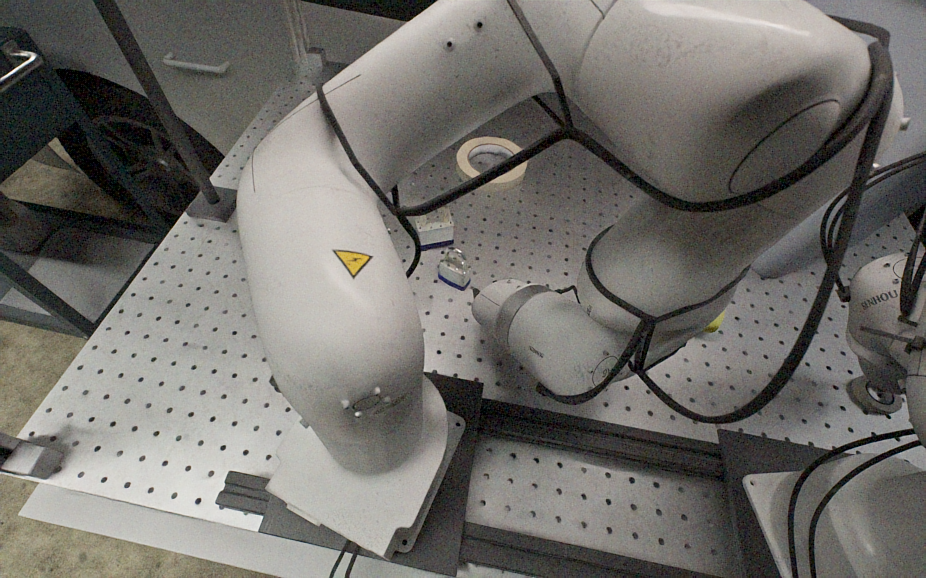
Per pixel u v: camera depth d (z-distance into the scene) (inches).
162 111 19.87
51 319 53.85
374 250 8.16
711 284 10.59
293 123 9.23
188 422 18.20
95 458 17.26
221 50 41.35
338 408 7.63
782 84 5.65
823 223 15.67
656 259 10.59
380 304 7.40
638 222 10.95
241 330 20.76
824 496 13.48
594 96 7.85
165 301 21.52
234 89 43.81
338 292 7.20
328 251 7.67
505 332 16.09
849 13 16.61
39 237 59.94
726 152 6.24
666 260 10.45
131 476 16.94
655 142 6.86
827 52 5.61
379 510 12.68
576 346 13.51
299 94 32.10
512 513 16.71
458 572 15.56
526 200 26.60
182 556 44.90
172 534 15.99
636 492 17.31
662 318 10.98
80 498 16.54
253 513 15.99
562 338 13.79
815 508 13.64
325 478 13.12
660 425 18.90
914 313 14.36
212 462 17.34
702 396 19.74
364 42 38.62
